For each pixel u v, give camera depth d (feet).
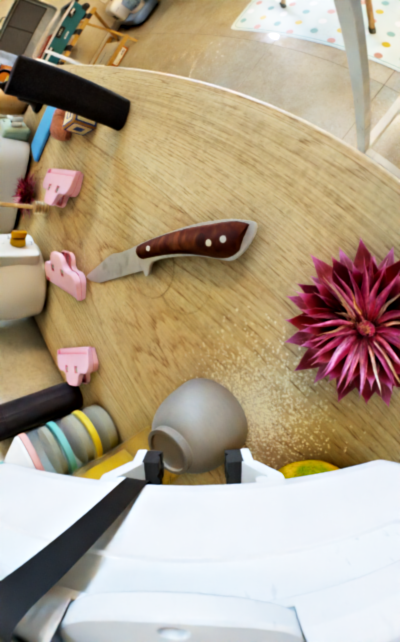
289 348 0.494
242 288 0.534
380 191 0.334
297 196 0.425
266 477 0.323
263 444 0.570
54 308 1.165
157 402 0.779
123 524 0.202
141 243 0.644
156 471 0.385
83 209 0.861
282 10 1.933
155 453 0.420
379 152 2.081
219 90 0.455
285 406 0.520
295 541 0.172
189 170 0.554
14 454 0.665
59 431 0.806
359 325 0.331
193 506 0.238
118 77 0.641
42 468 0.681
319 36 1.873
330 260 0.415
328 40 1.836
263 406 0.551
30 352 1.289
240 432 0.551
